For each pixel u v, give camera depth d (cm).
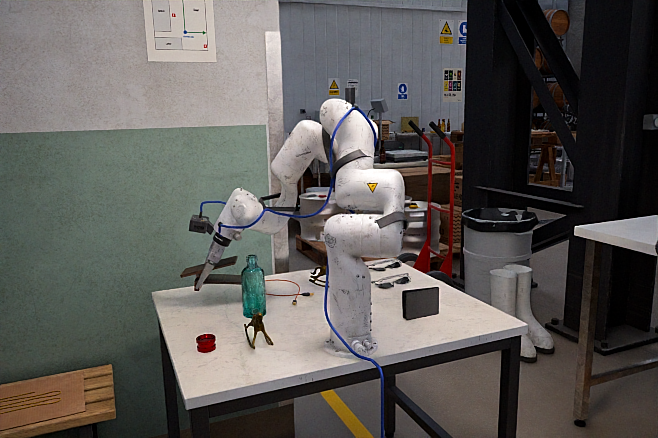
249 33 177.3
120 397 181.9
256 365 119.0
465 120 367.8
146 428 187.3
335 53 889.0
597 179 274.9
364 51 908.3
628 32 251.3
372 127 128.7
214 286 172.9
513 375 140.4
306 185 625.5
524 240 304.6
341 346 122.8
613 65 260.1
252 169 185.8
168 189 176.0
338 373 118.4
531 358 267.0
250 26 177.0
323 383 118.6
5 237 160.2
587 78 274.4
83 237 168.6
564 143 295.5
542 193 353.3
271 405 204.8
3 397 157.3
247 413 201.5
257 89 181.6
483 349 134.8
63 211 165.0
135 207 173.0
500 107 362.0
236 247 188.5
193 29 170.2
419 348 125.9
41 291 166.6
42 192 161.9
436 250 409.6
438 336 131.9
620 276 296.4
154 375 185.1
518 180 372.1
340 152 125.3
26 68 154.7
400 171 510.6
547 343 276.3
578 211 287.9
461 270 388.8
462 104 1002.7
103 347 176.8
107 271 173.1
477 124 356.7
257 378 113.2
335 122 126.3
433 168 528.8
